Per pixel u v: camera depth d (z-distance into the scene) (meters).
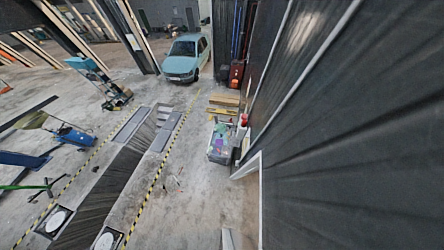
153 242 1.738
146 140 3.764
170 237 1.782
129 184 2.296
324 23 0.246
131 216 1.951
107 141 2.965
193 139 3.002
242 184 2.310
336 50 0.205
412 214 0.091
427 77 0.095
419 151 0.093
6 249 1.620
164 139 3.004
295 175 0.275
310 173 0.226
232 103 3.603
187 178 2.392
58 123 3.407
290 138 0.332
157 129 4.228
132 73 5.465
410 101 0.104
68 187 2.230
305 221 0.212
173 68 4.008
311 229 0.194
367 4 0.156
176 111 3.674
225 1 2.633
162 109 4.027
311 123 0.250
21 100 4.277
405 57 0.111
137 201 2.104
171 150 2.804
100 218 2.495
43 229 1.803
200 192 2.223
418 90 0.099
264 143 0.568
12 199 2.066
